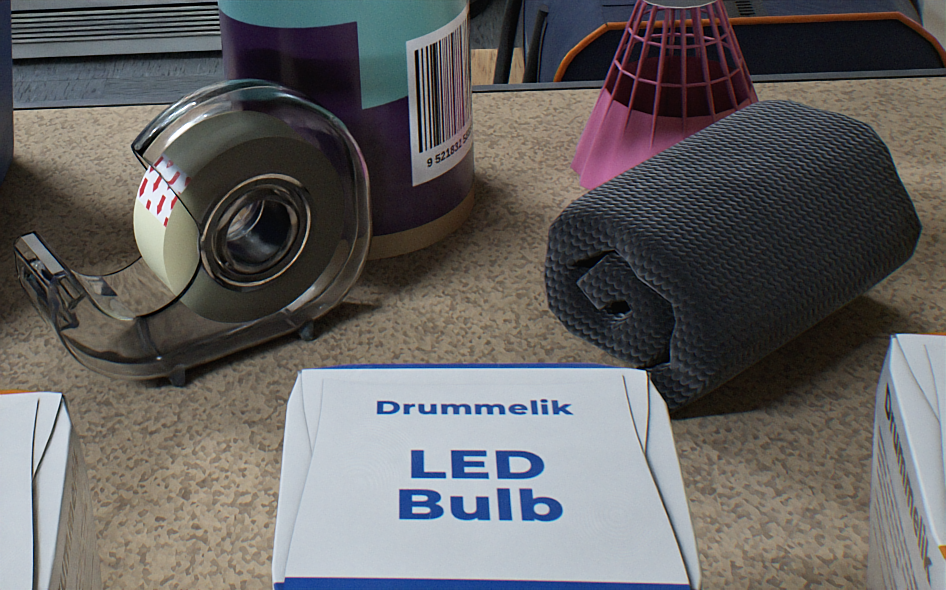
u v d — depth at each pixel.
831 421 0.480
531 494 0.281
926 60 1.201
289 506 0.284
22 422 0.307
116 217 0.601
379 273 0.557
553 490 0.281
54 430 0.306
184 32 2.856
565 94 0.651
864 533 0.443
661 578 0.263
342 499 0.283
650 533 0.271
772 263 0.472
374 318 0.536
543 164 0.608
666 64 0.610
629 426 0.293
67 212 0.606
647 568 0.265
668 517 0.275
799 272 0.476
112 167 0.631
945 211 0.564
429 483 0.285
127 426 0.500
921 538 0.277
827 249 0.482
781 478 0.461
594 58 1.221
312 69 0.540
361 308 0.541
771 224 0.475
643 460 0.286
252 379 0.515
